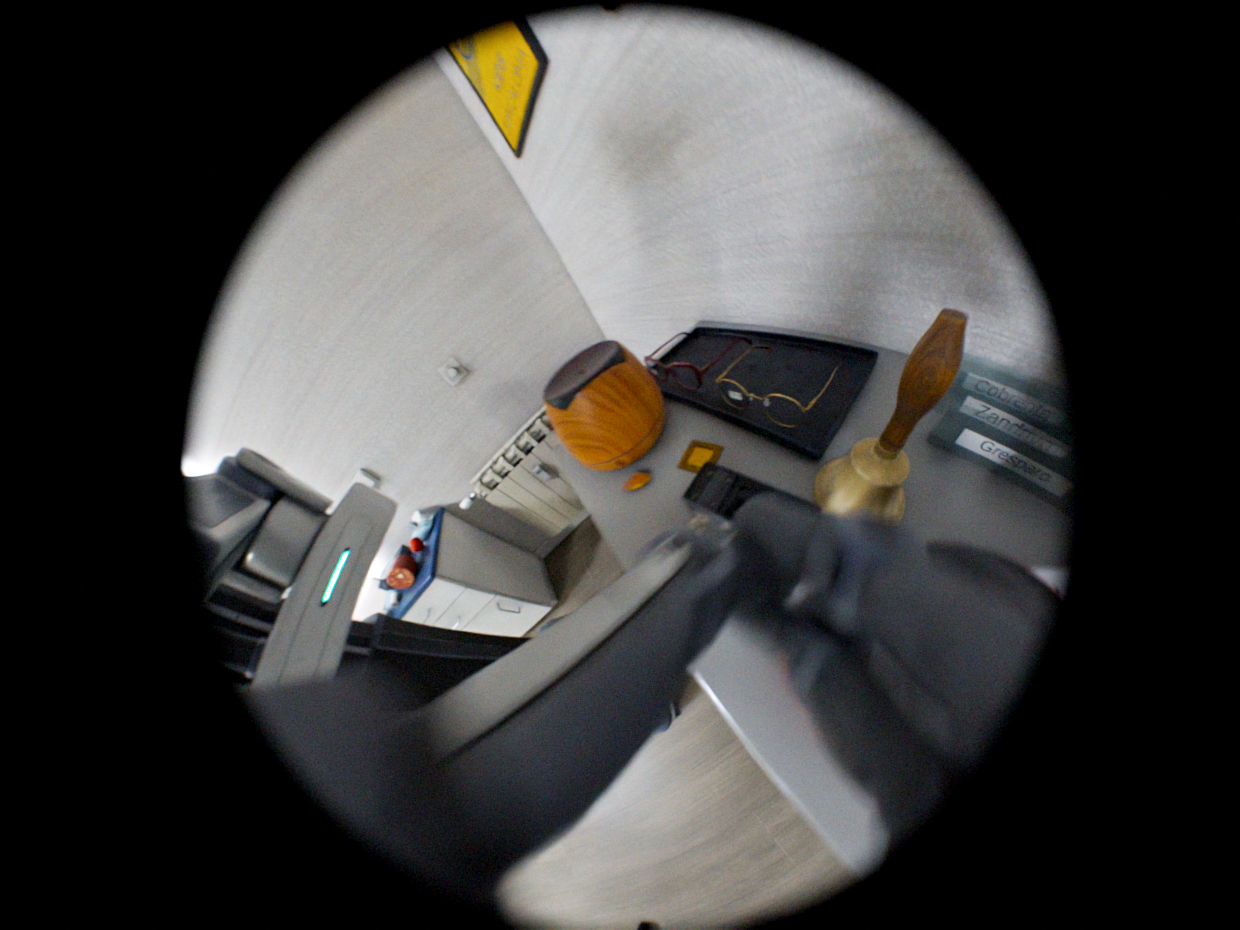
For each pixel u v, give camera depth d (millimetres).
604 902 306
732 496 169
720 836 389
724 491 175
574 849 470
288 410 416
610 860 419
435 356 662
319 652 138
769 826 359
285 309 302
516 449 930
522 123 279
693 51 91
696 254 352
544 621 1192
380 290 463
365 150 225
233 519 75
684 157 218
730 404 284
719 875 302
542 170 398
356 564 223
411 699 307
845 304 227
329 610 168
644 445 287
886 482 117
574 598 1193
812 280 240
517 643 638
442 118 280
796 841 297
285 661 101
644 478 280
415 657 360
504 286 673
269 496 153
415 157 313
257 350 284
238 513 86
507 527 1202
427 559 710
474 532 1023
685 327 539
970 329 118
